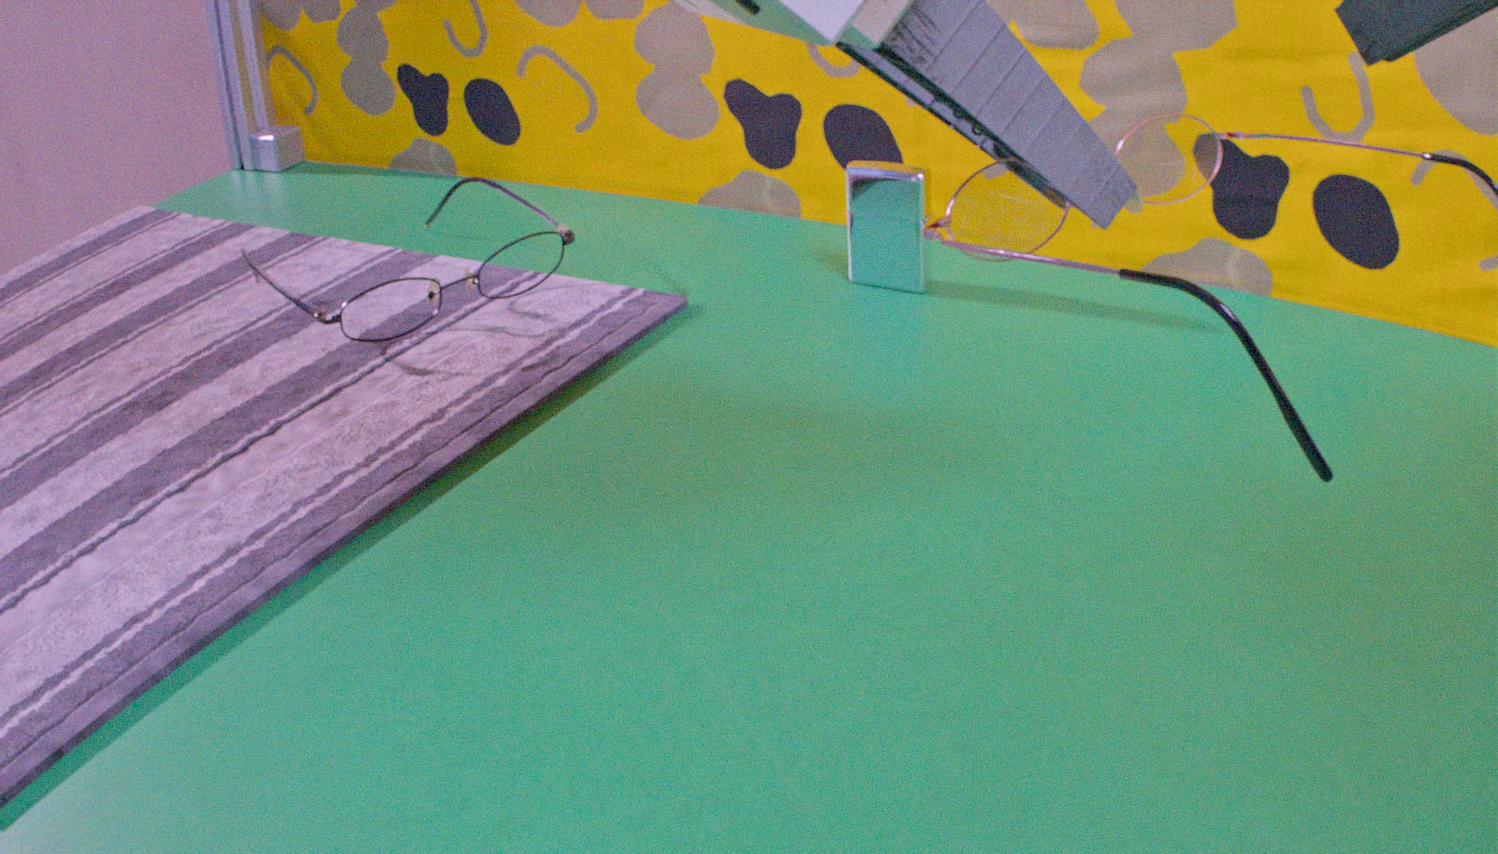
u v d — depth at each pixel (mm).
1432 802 263
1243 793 279
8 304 637
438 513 417
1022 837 276
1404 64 452
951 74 289
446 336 538
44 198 1331
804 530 396
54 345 571
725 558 385
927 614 354
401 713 327
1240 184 521
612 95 679
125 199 1216
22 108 1283
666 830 287
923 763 301
